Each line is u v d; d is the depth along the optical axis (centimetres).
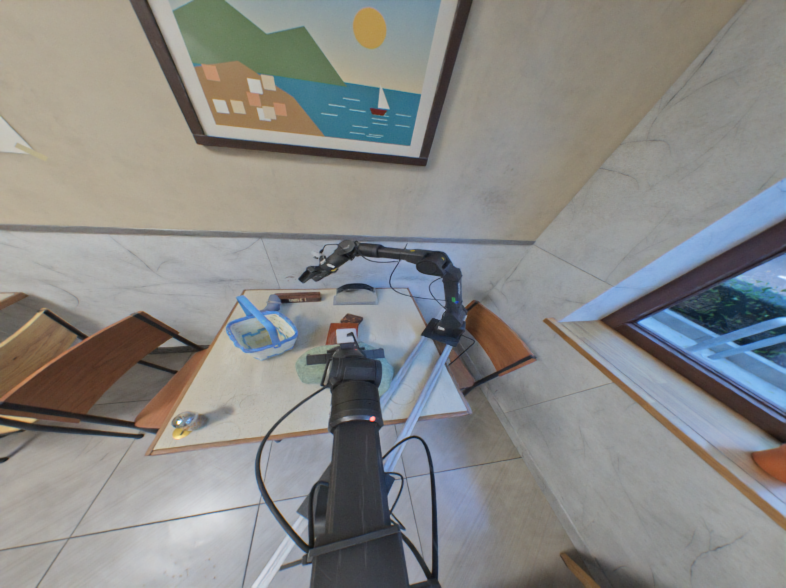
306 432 51.9
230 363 65.3
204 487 87.0
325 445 102.7
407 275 104.4
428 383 63.9
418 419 56.8
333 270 72.7
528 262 99.7
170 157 55.2
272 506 18.3
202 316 110.5
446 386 65.5
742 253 58.0
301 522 38.8
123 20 38.3
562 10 43.6
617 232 67.8
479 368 137.5
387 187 68.4
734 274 60.7
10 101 44.3
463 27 42.5
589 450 77.5
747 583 47.7
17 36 38.3
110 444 95.7
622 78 53.5
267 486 89.0
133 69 42.9
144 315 75.0
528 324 100.8
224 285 94.5
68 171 54.9
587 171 72.3
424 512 86.8
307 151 56.1
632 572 66.9
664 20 46.4
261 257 84.6
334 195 68.3
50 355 70.7
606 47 48.7
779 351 178.2
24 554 70.2
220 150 55.3
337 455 19.8
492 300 123.8
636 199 63.3
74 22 37.9
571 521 84.0
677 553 57.7
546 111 57.2
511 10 42.8
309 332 78.6
